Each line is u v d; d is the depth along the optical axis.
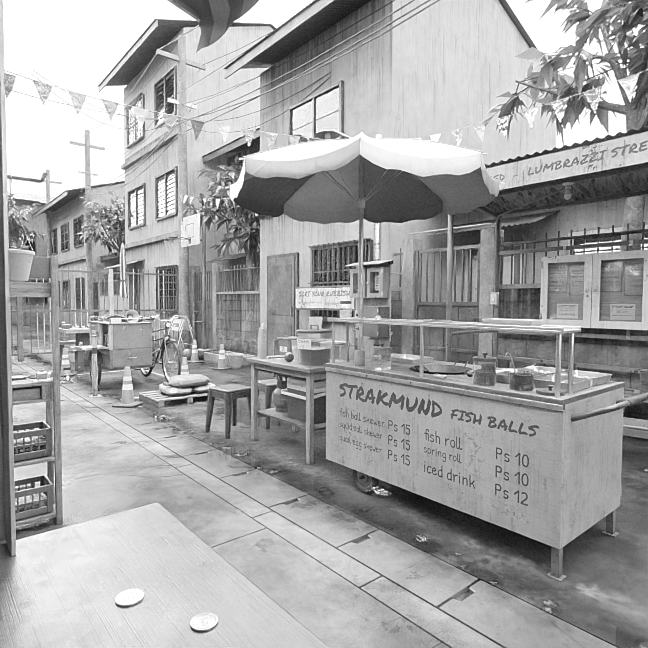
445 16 7.434
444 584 2.129
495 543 2.494
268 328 9.137
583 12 5.554
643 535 2.587
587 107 5.188
